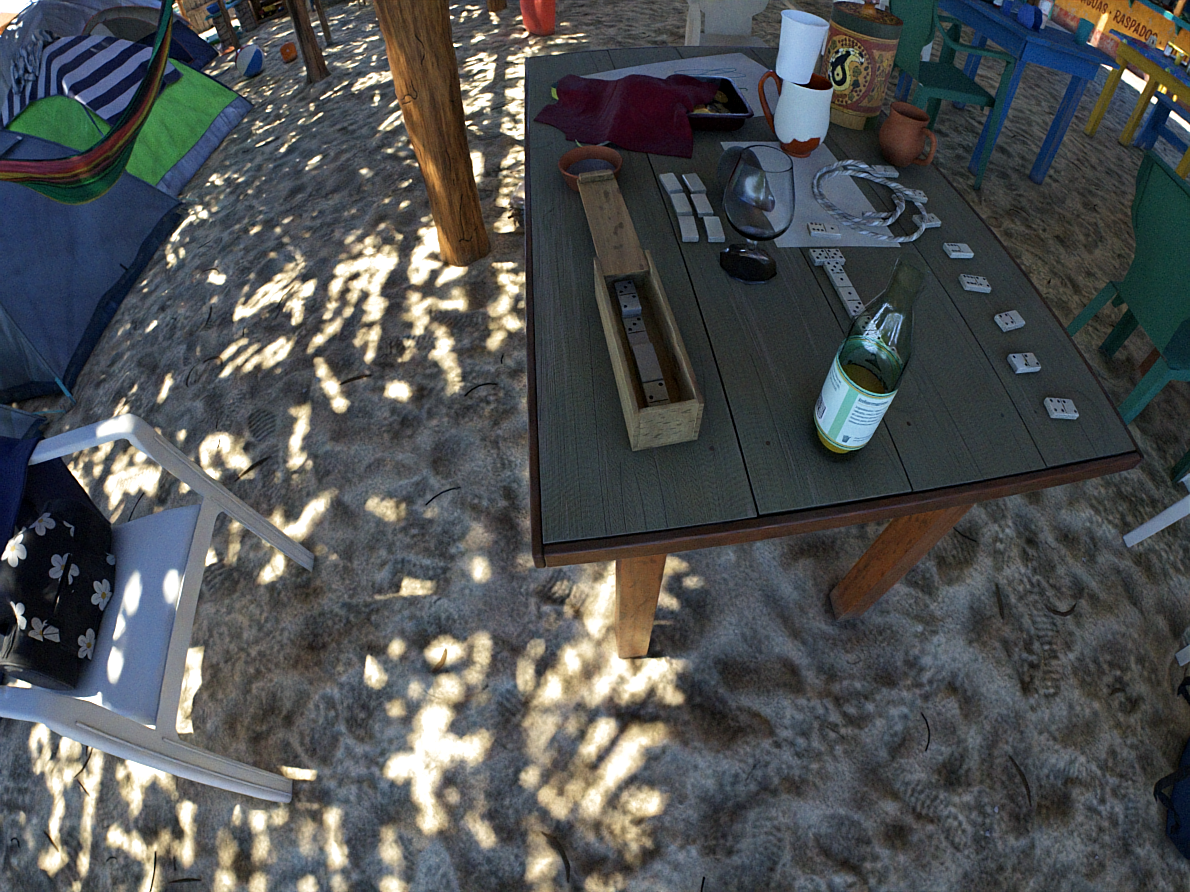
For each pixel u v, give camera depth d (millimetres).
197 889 865
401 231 2063
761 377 540
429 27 1228
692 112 823
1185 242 797
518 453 1435
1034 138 2502
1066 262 1804
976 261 637
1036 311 580
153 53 1874
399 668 1146
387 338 1715
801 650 1105
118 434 733
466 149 1567
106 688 709
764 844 901
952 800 883
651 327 580
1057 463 456
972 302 591
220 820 953
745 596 1179
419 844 943
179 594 807
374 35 4014
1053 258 1814
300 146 2737
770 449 493
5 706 477
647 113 825
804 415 511
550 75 1034
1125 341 1535
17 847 850
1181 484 1182
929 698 1005
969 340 555
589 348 576
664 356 556
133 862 881
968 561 1161
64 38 2110
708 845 912
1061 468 452
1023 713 945
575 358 570
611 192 657
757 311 592
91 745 574
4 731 1022
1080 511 1192
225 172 2730
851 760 967
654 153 802
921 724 979
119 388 1753
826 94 686
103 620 786
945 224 686
